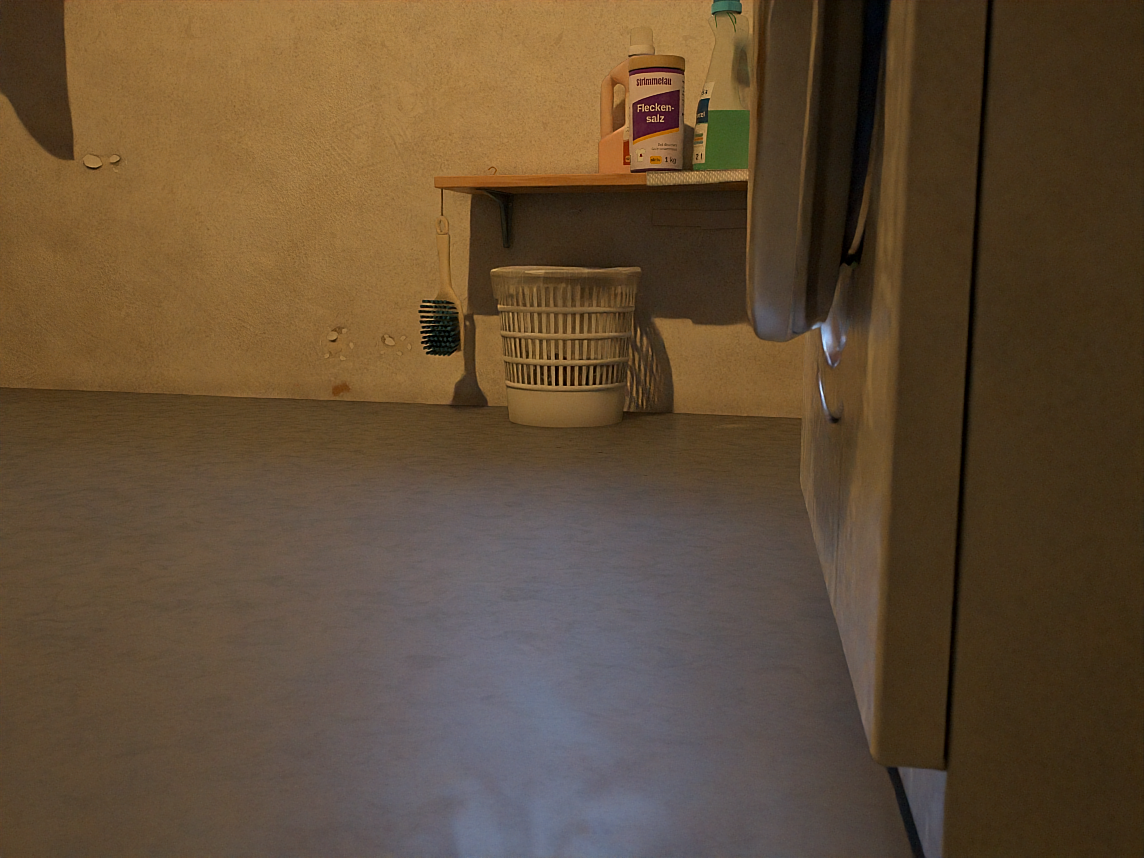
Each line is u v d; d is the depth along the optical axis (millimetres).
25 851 563
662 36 2142
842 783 641
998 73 406
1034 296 415
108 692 772
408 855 561
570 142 2217
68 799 618
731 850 567
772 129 519
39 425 2028
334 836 579
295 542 1188
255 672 811
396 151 2309
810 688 784
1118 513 422
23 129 2530
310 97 2338
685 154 2162
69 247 2541
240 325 2458
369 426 2033
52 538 1200
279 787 633
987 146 410
